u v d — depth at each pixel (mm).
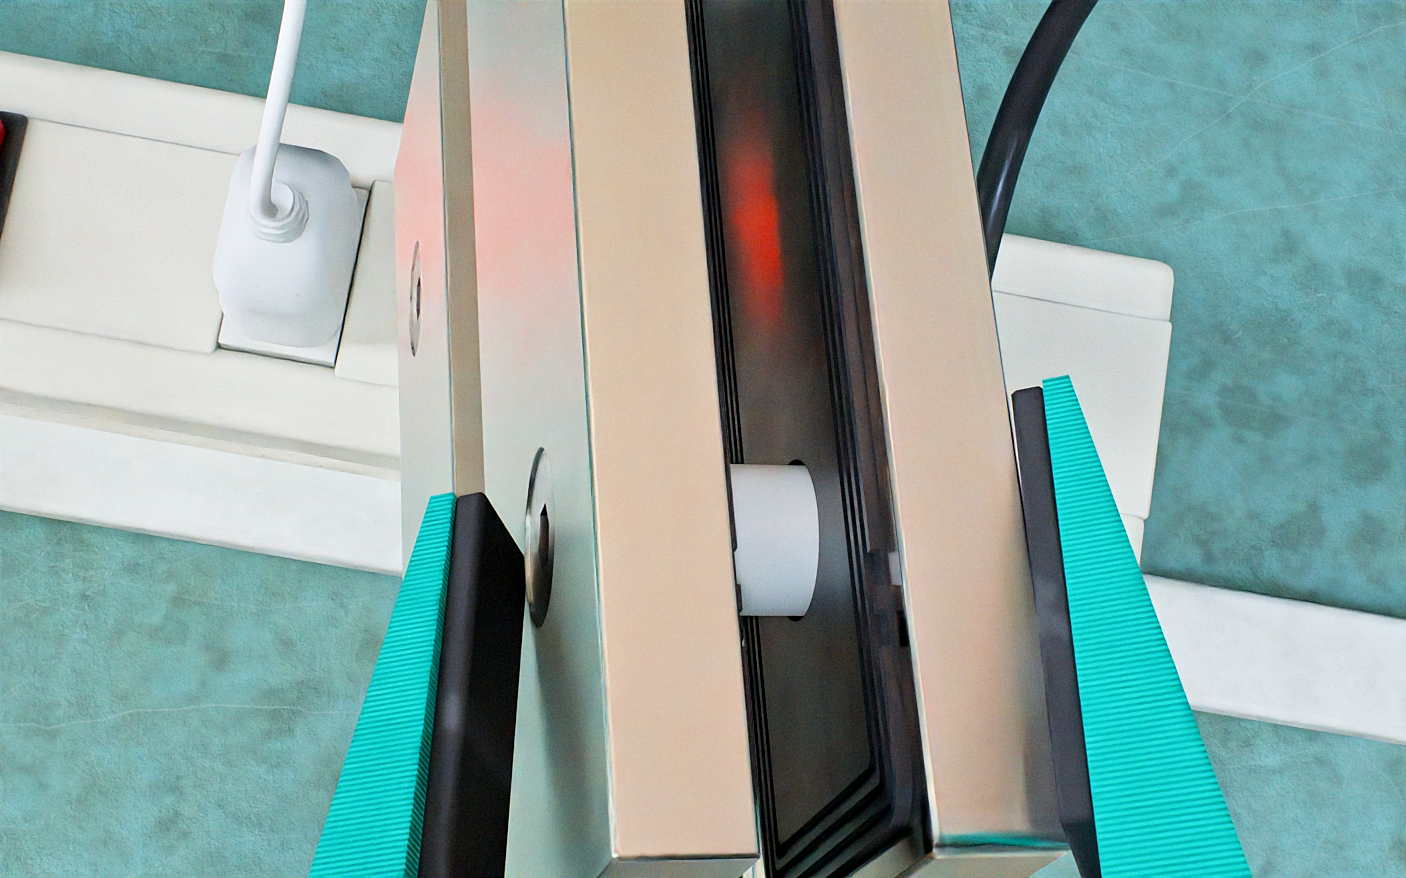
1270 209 372
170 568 342
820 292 139
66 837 333
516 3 154
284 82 269
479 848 127
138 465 335
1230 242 370
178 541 343
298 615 343
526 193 147
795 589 138
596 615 119
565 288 131
